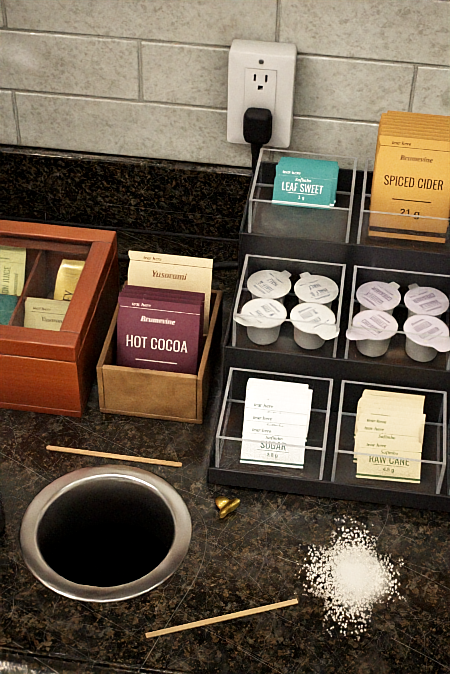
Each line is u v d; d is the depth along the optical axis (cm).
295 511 110.3
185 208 139.3
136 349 118.2
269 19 122.4
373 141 130.7
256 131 126.1
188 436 117.3
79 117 134.3
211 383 123.1
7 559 105.5
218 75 127.8
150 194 138.7
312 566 105.5
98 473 113.1
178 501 110.7
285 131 128.1
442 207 117.8
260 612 101.8
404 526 109.2
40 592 102.9
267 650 98.9
